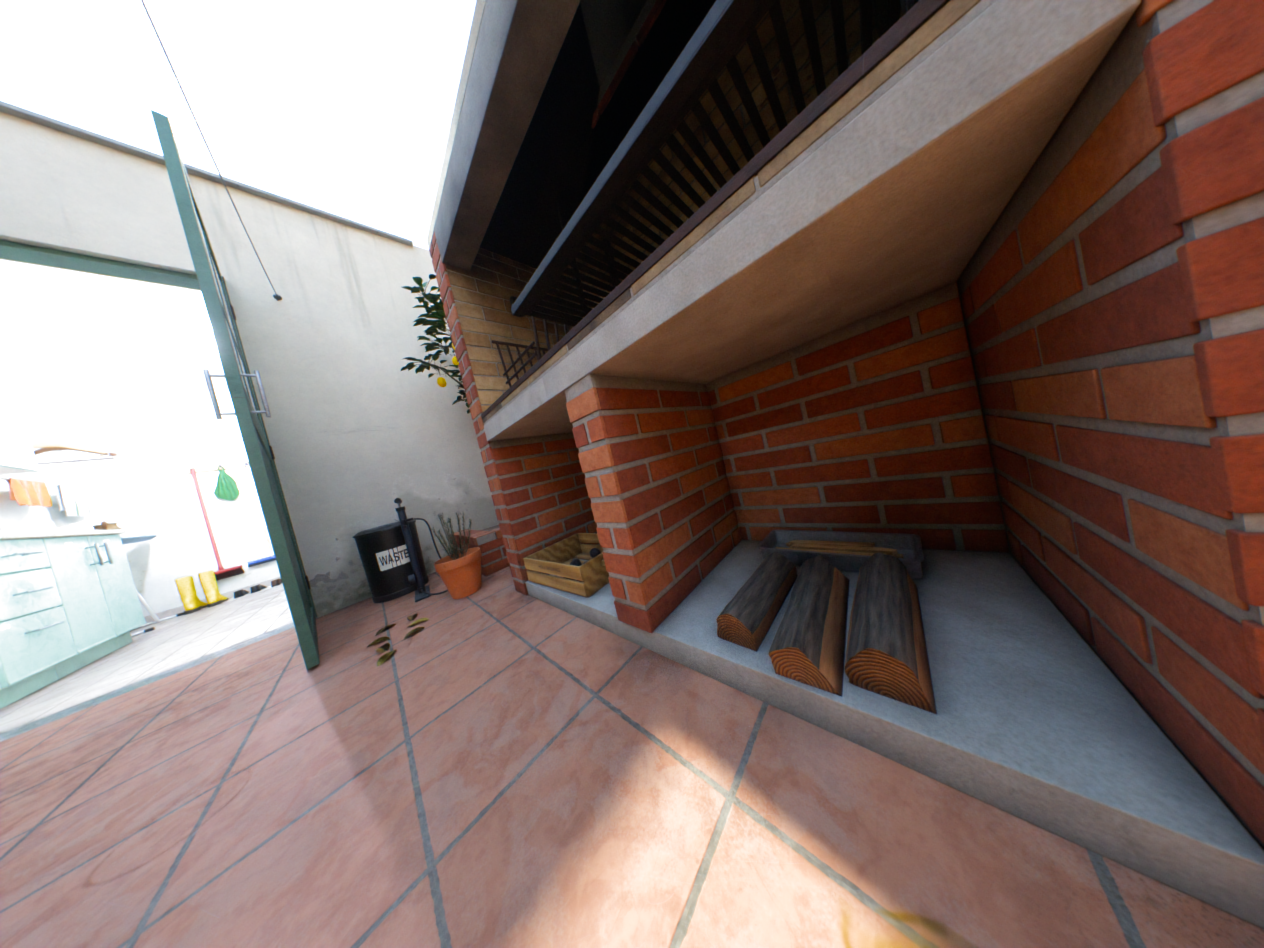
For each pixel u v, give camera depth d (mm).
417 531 1925
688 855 318
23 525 2077
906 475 710
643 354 582
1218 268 176
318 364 1702
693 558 803
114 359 2386
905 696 366
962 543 665
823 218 304
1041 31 200
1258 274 169
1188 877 227
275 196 1651
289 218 1707
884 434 722
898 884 266
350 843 411
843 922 253
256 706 826
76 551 1754
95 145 1289
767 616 561
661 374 767
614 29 1131
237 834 464
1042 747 295
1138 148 199
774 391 884
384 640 1064
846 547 759
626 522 635
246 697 891
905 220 342
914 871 271
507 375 1185
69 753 816
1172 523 232
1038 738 303
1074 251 276
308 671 964
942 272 529
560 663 694
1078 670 358
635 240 674
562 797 405
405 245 2134
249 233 1583
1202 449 198
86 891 432
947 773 321
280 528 960
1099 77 218
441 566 1275
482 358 1180
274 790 530
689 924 272
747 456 983
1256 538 182
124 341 2230
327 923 333
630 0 1064
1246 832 219
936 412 652
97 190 1276
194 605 2681
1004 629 439
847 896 267
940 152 254
